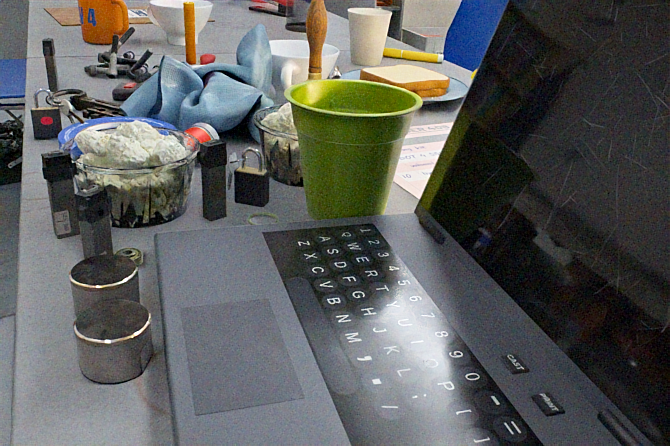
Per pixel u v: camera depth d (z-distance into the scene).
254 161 0.700
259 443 0.312
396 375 0.364
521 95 0.463
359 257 0.485
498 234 0.454
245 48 0.775
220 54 1.178
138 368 0.373
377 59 1.166
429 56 1.219
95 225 0.441
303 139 0.538
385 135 0.516
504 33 0.497
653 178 0.346
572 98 0.415
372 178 0.539
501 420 0.336
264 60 0.788
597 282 0.365
